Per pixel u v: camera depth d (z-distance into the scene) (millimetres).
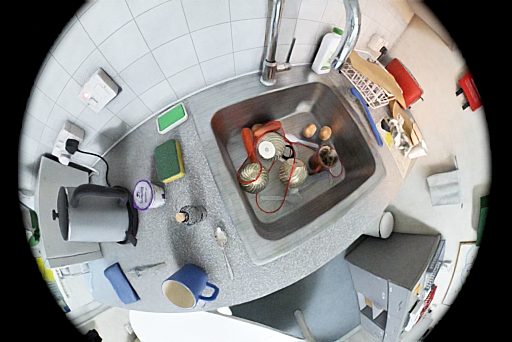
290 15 208
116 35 79
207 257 273
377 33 242
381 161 340
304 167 412
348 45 104
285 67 336
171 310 218
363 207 308
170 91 317
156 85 269
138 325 239
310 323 860
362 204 310
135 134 339
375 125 351
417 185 538
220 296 248
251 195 478
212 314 338
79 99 111
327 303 934
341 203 308
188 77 308
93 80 104
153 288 233
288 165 413
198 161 324
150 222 283
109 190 174
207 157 323
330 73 424
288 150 515
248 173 402
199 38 211
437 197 325
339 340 667
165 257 264
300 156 515
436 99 209
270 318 900
